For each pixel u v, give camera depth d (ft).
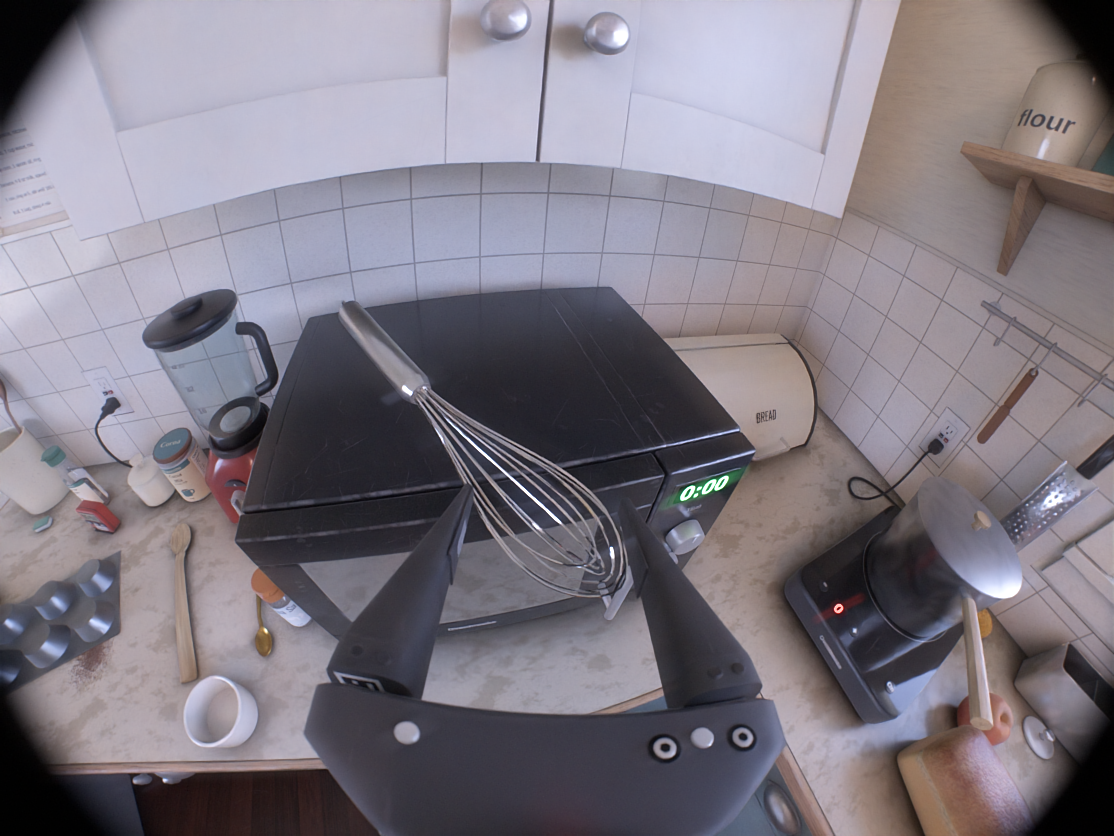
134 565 1.307
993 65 1.020
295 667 1.225
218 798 1.944
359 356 1.413
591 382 1.401
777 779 1.212
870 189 2.112
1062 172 0.725
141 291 1.312
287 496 0.890
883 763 0.976
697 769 0.199
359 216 1.638
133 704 0.844
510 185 1.799
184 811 1.744
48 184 0.804
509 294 1.909
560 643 1.538
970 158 1.092
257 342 1.340
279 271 1.636
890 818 0.796
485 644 1.499
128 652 0.987
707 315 2.769
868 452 2.591
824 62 0.820
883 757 0.996
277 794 2.165
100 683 0.843
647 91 0.828
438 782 0.176
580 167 1.833
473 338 1.564
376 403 1.216
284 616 1.278
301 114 0.602
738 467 1.240
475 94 0.716
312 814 2.122
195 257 1.371
